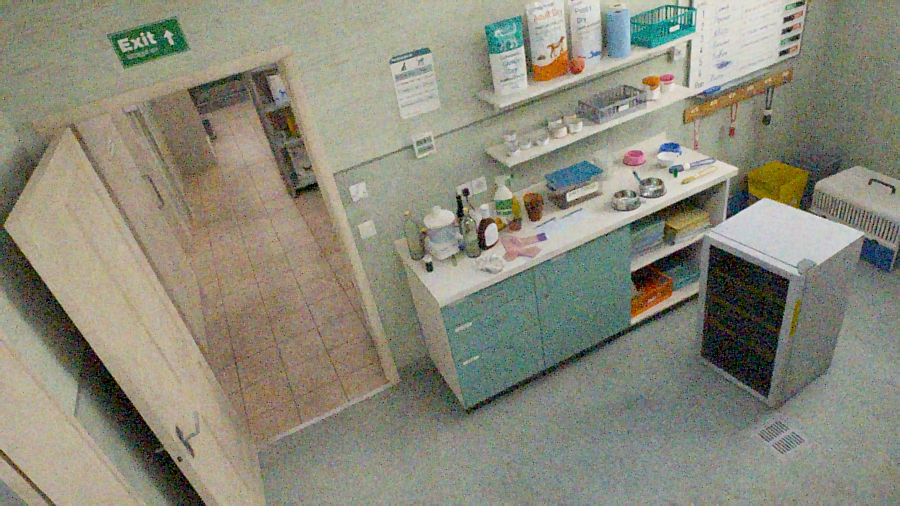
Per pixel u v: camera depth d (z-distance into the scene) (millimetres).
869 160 3815
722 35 3358
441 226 2830
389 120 2762
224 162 7286
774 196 3819
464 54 2768
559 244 2850
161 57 2253
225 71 2359
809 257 2489
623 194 3060
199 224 5936
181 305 3544
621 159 3445
